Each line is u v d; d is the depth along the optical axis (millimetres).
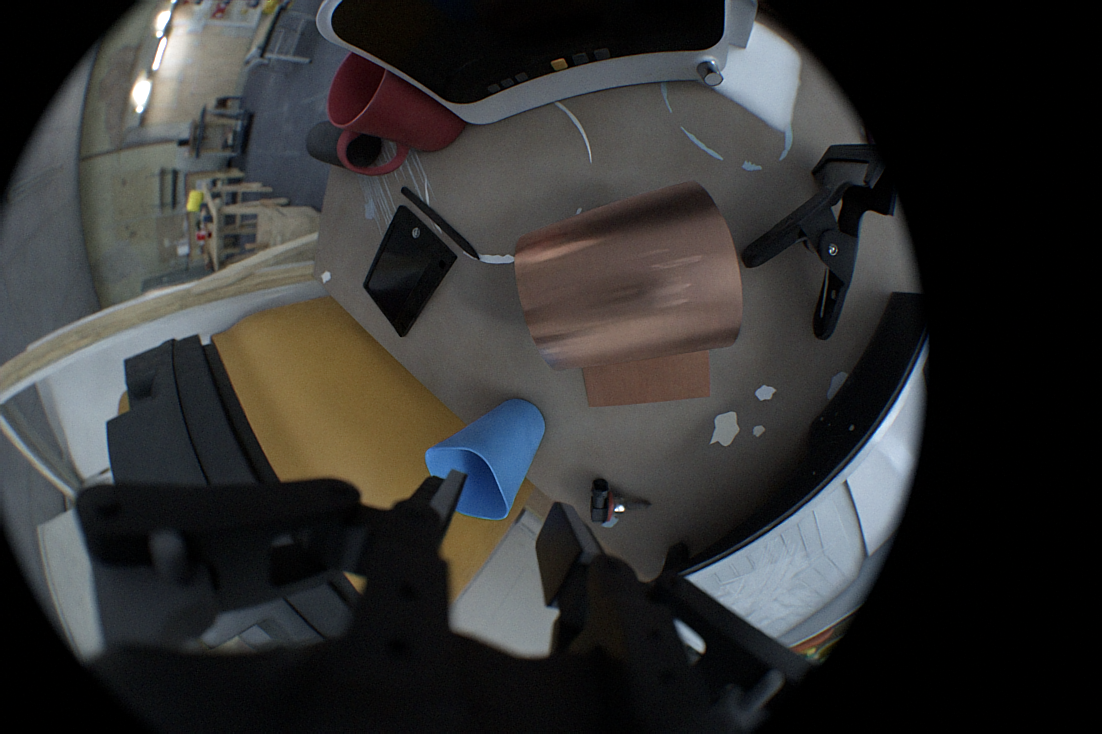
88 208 1300
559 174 161
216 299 728
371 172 212
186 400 247
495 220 205
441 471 205
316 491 50
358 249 322
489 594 960
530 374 232
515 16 61
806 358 80
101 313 523
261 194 2382
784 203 65
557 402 224
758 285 99
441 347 287
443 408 452
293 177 1823
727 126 71
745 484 126
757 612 72
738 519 130
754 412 117
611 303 101
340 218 326
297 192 1836
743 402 123
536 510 1327
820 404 73
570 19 56
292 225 1501
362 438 344
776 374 101
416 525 51
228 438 251
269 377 342
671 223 77
